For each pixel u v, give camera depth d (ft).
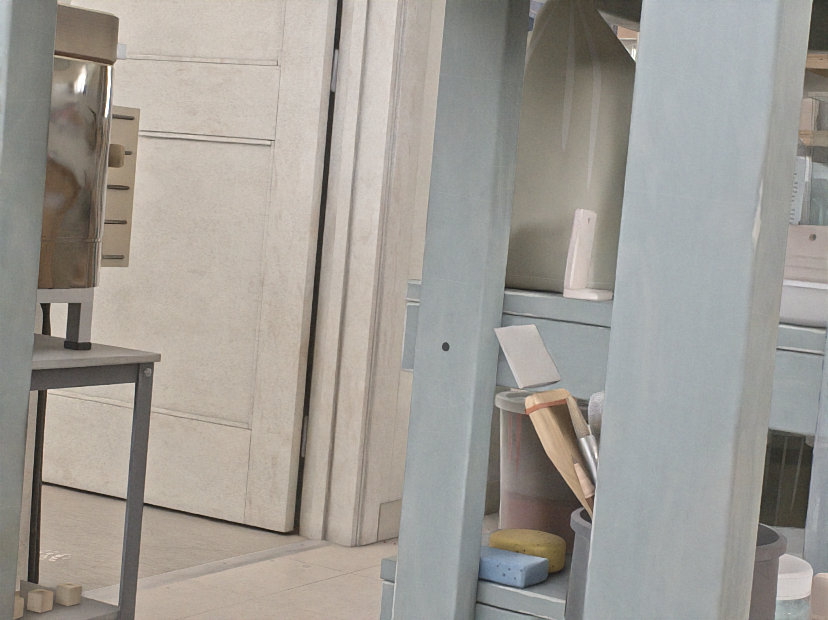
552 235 4.739
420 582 4.647
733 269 2.241
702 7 2.261
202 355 12.169
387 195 11.524
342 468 11.679
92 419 12.654
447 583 4.599
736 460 2.250
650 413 2.309
